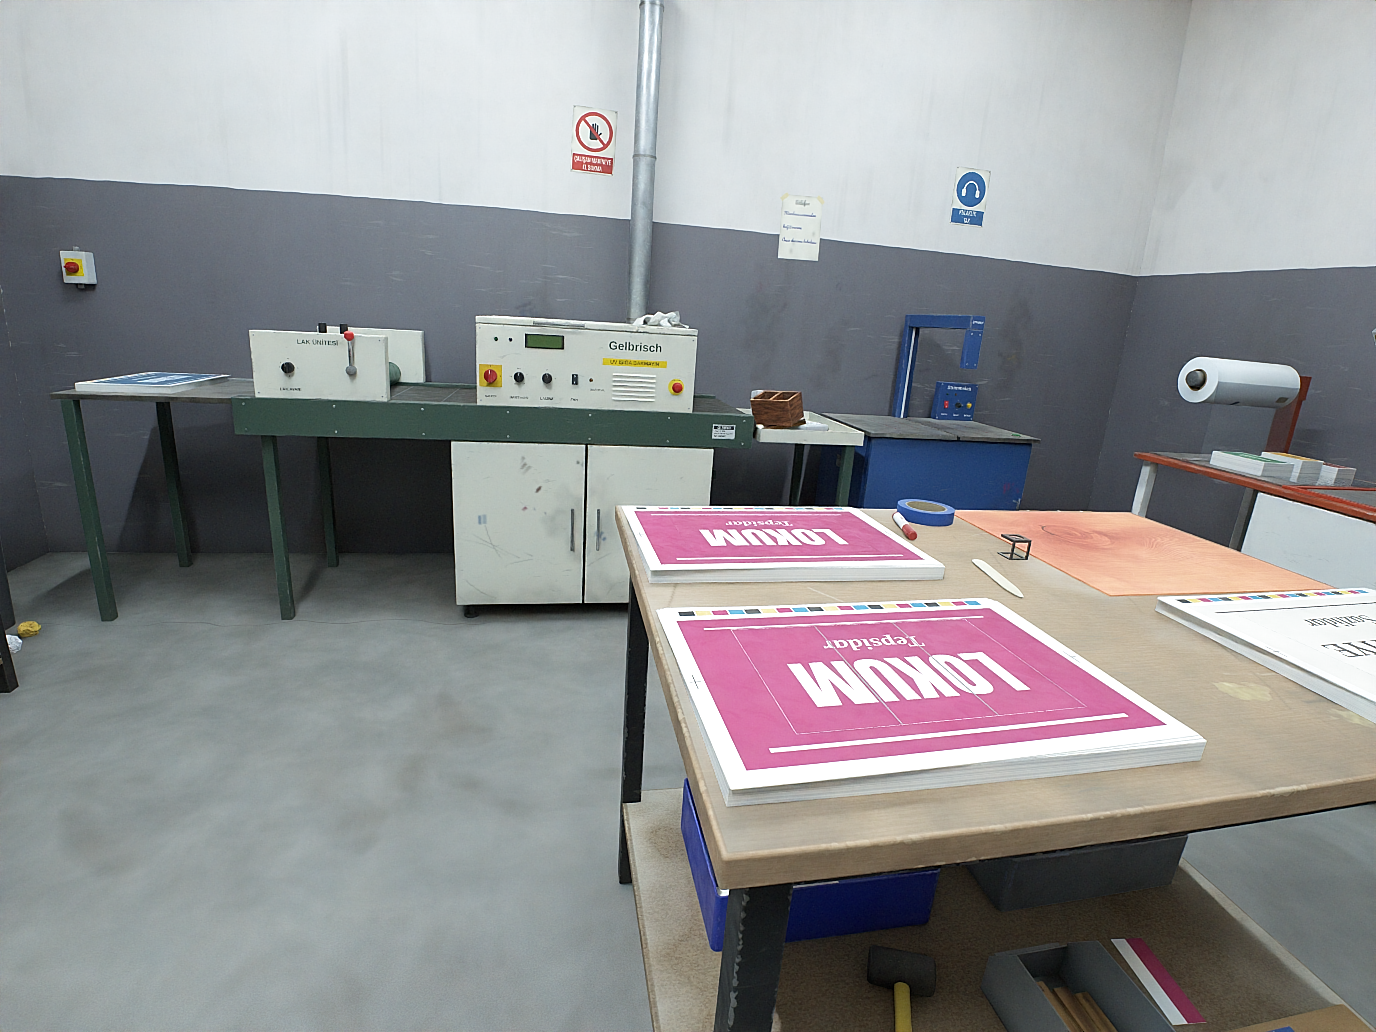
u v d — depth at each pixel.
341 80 2.741
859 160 3.239
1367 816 1.819
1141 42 3.327
